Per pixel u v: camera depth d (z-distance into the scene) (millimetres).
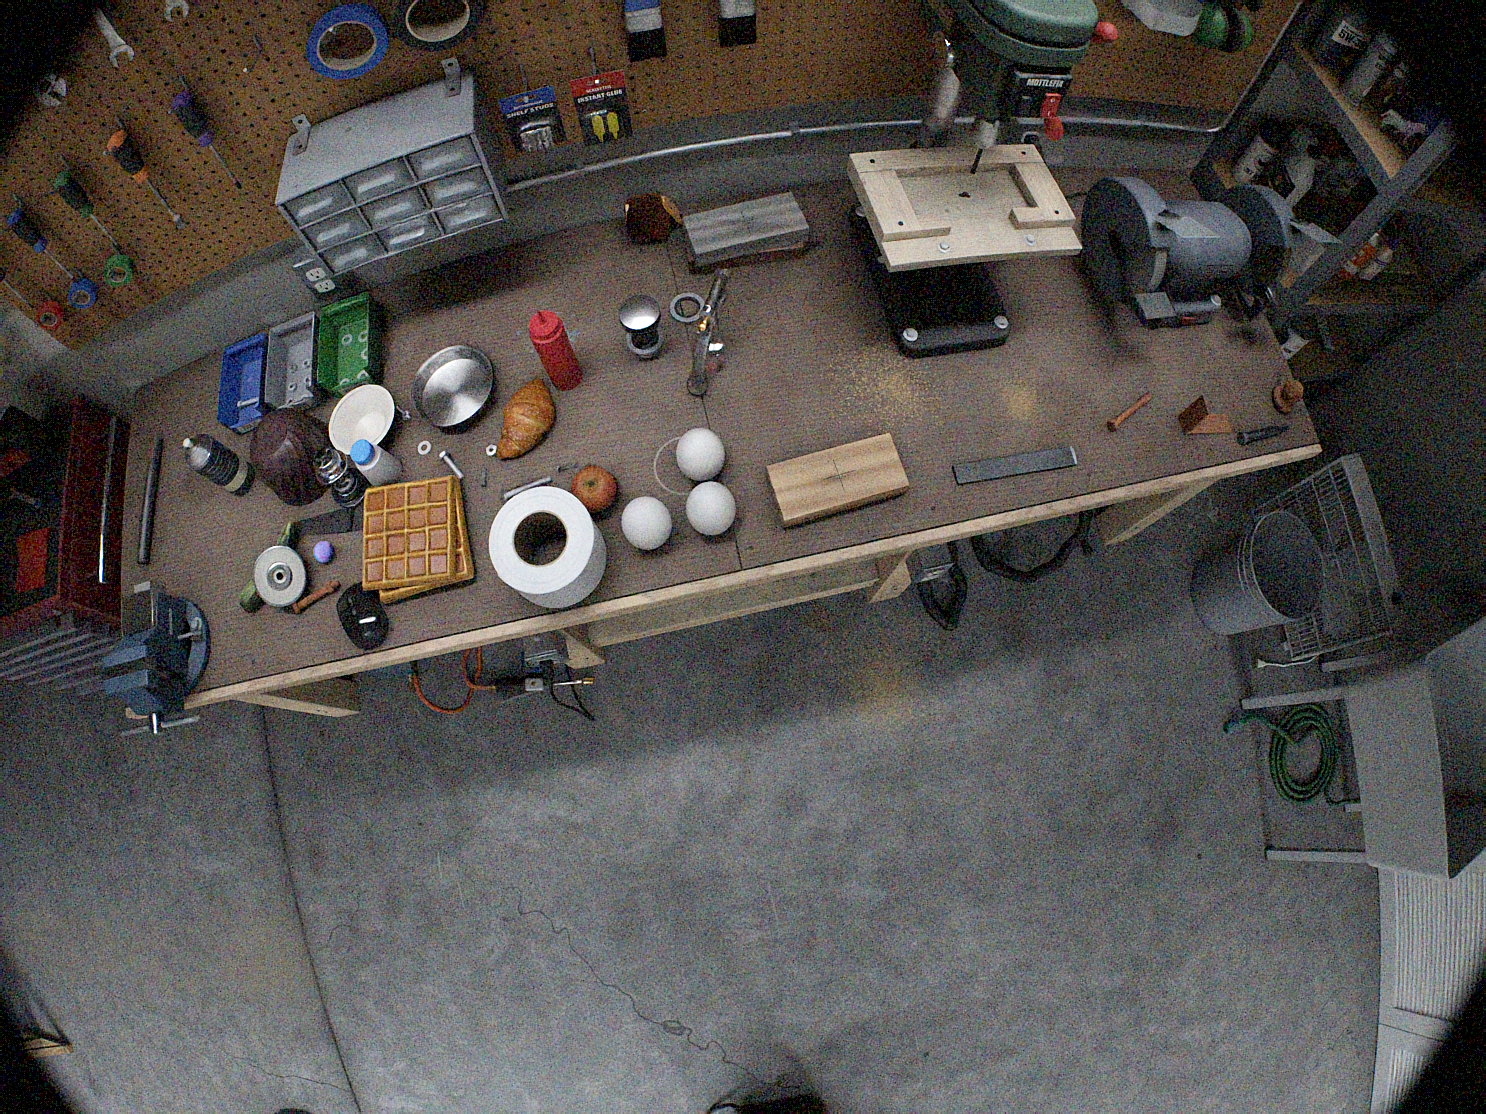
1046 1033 1757
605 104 945
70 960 1753
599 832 1921
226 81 692
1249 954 1771
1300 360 1651
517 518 1062
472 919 1862
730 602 1836
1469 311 1141
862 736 1971
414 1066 1748
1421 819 1126
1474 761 1254
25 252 742
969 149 1015
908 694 1994
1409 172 736
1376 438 1672
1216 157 1258
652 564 1154
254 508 1188
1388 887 1715
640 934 1856
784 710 1990
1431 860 1073
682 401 1215
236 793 1934
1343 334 1679
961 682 1999
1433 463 1438
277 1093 1696
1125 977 1785
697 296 1255
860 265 1274
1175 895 1836
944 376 1222
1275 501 1957
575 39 858
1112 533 2007
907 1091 1732
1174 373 1227
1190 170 1362
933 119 985
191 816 1912
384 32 699
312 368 1171
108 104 607
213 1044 1724
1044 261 1281
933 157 1009
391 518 1132
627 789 1947
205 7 559
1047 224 994
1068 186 1329
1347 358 1659
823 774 1950
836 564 1172
